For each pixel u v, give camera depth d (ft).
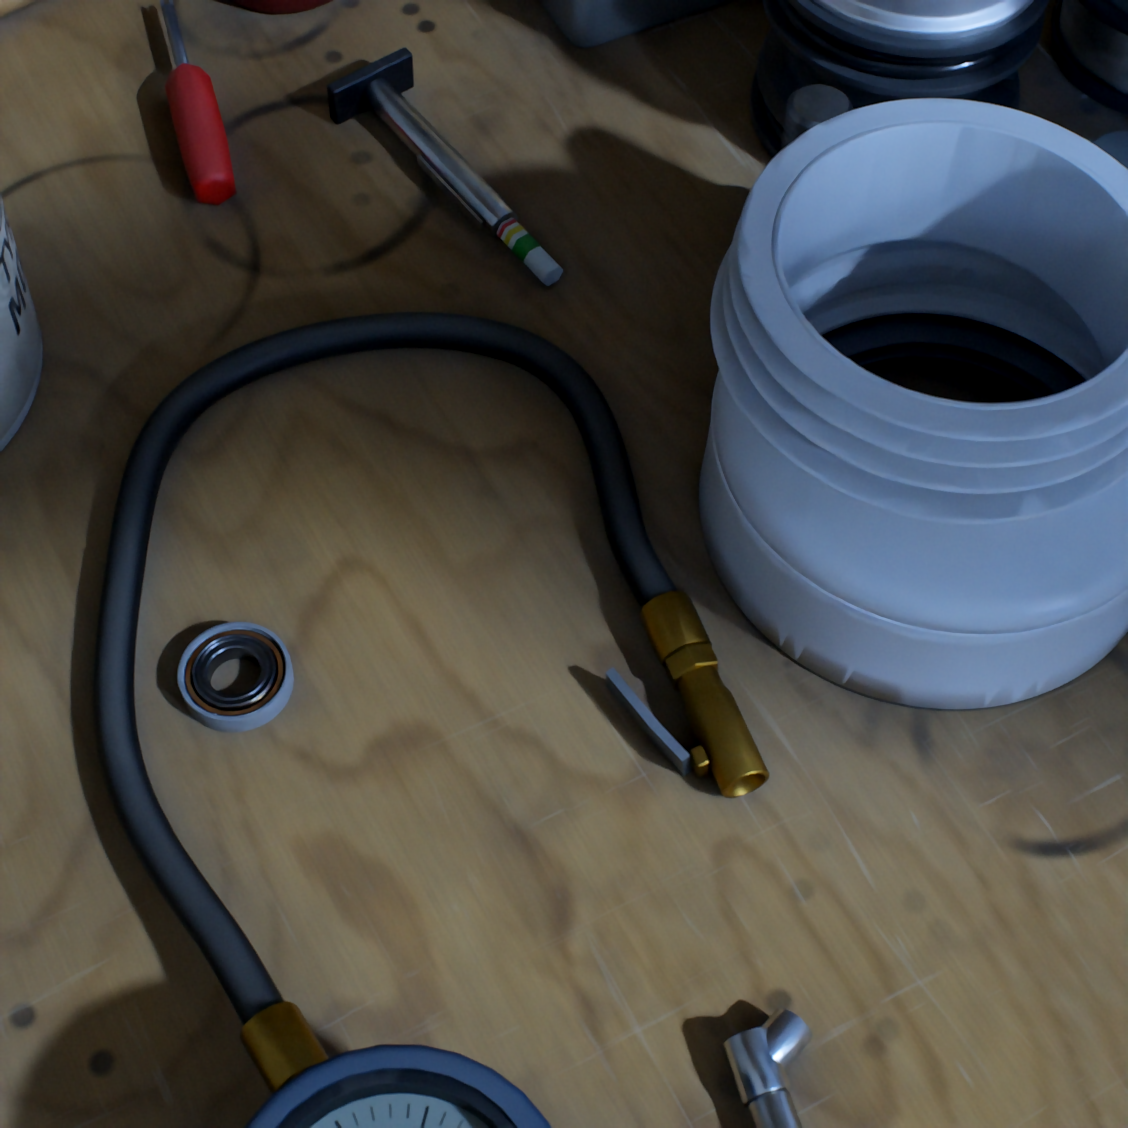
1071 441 1.451
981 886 1.574
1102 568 1.561
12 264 1.752
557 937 1.551
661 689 1.679
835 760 1.639
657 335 1.901
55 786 1.626
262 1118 1.277
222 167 1.971
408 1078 1.296
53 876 1.580
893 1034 1.504
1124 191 1.561
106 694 1.635
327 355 1.870
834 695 1.675
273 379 1.871
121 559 1.711
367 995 1.524
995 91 1.982
